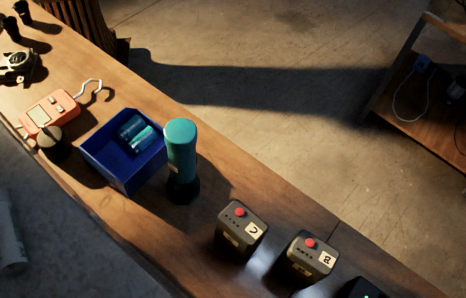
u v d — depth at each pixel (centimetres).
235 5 247.9
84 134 68.1
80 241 17.5
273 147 178.9
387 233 156.4
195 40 221.3
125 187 57.5
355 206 163.4
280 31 234.5
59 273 16.4
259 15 243.1
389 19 259.7
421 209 165.0
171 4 242.6
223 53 216.2
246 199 63.2
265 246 58.5
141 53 210.6
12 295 15.4
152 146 67.6
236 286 54.3
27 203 18.3
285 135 183.9
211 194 63.2
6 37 83.3
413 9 274.6
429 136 172.3
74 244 17.3
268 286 54.6
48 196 18.7
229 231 48.3
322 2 262.1
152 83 197.0
